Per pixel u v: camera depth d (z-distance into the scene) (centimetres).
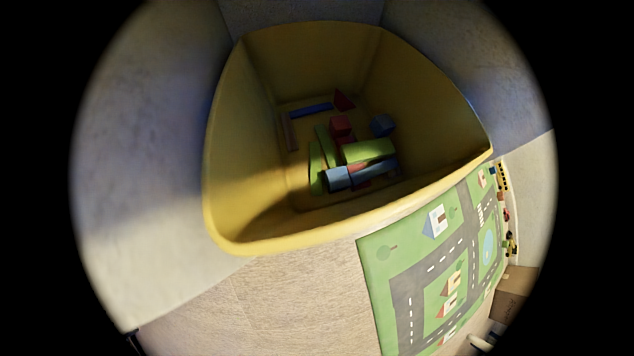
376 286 23.2
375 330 19.1
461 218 26.1
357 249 26.5
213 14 6.1
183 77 5.1
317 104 31.3
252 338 18.4
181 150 5.5
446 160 14.3
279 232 6.5
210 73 8.7
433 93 12.8
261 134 17.1
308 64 23.0
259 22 13.3
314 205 25.5
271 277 24.9
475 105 7.8
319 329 20.3
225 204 6.6
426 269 23.1
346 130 26.1
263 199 12.5
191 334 14.5
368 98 30.3
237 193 8.2
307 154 28.4
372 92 27.7
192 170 6.4
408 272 23.5
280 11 12.2
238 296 22.8
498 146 6.0
